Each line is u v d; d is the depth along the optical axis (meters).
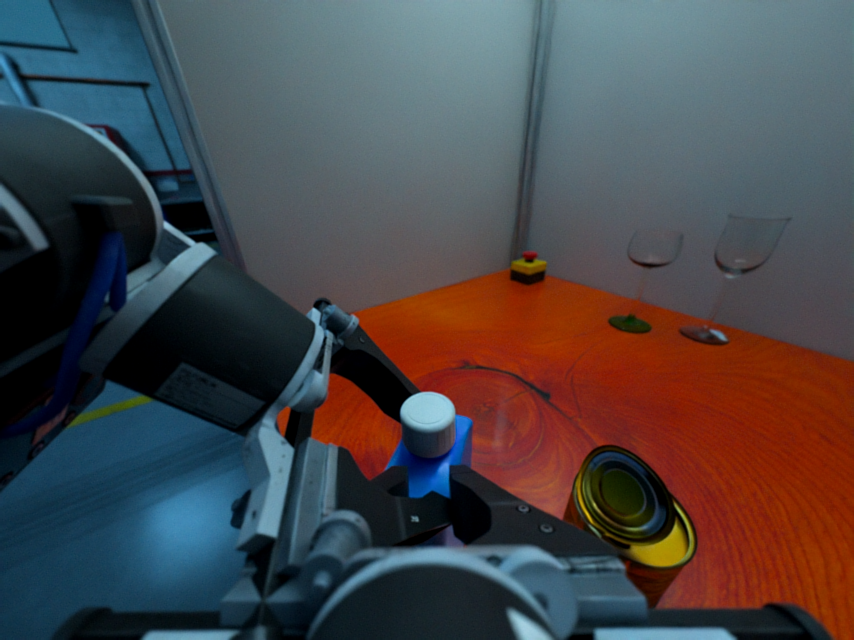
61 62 4.590
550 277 0.868
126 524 1.097
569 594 0.061
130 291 0.103
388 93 0.581
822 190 0.442
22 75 4.424
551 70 0.711
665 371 0.466
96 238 0.087
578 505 0.231
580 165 0.718
